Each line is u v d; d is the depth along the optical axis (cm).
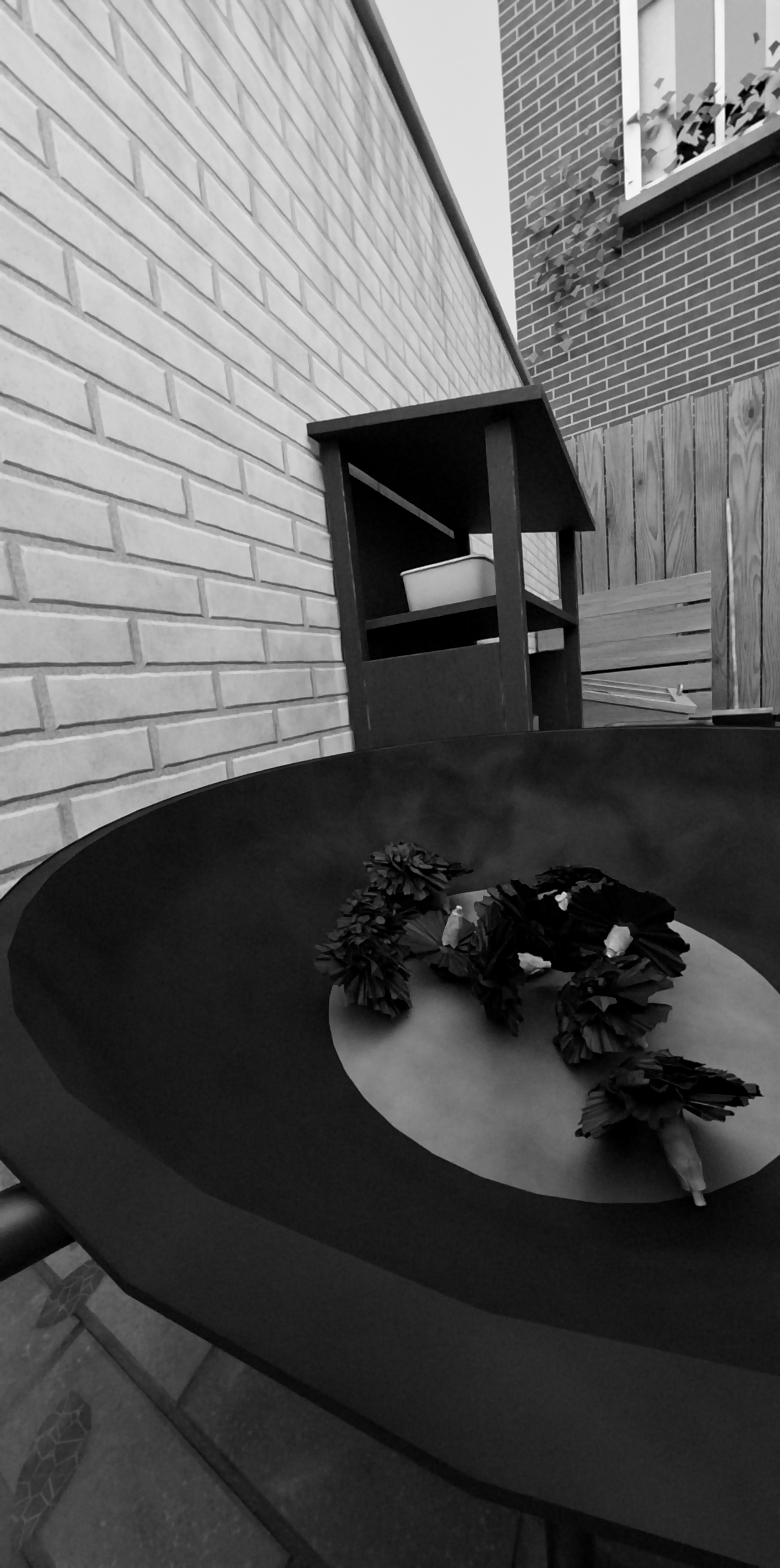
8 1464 29.0
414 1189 19.2
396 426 75.9
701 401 266.3
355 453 88.8
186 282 61.9
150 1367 32.6
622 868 46.0
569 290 304.2
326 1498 26.5
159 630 57.3
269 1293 6.0
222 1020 26.3
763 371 268.6
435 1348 5.4
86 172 50.9
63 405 48.4
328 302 90.3
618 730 53.0
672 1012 29.3
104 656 51.4
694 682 215.6
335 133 93.7
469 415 70.0
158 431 57.8
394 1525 25.4
